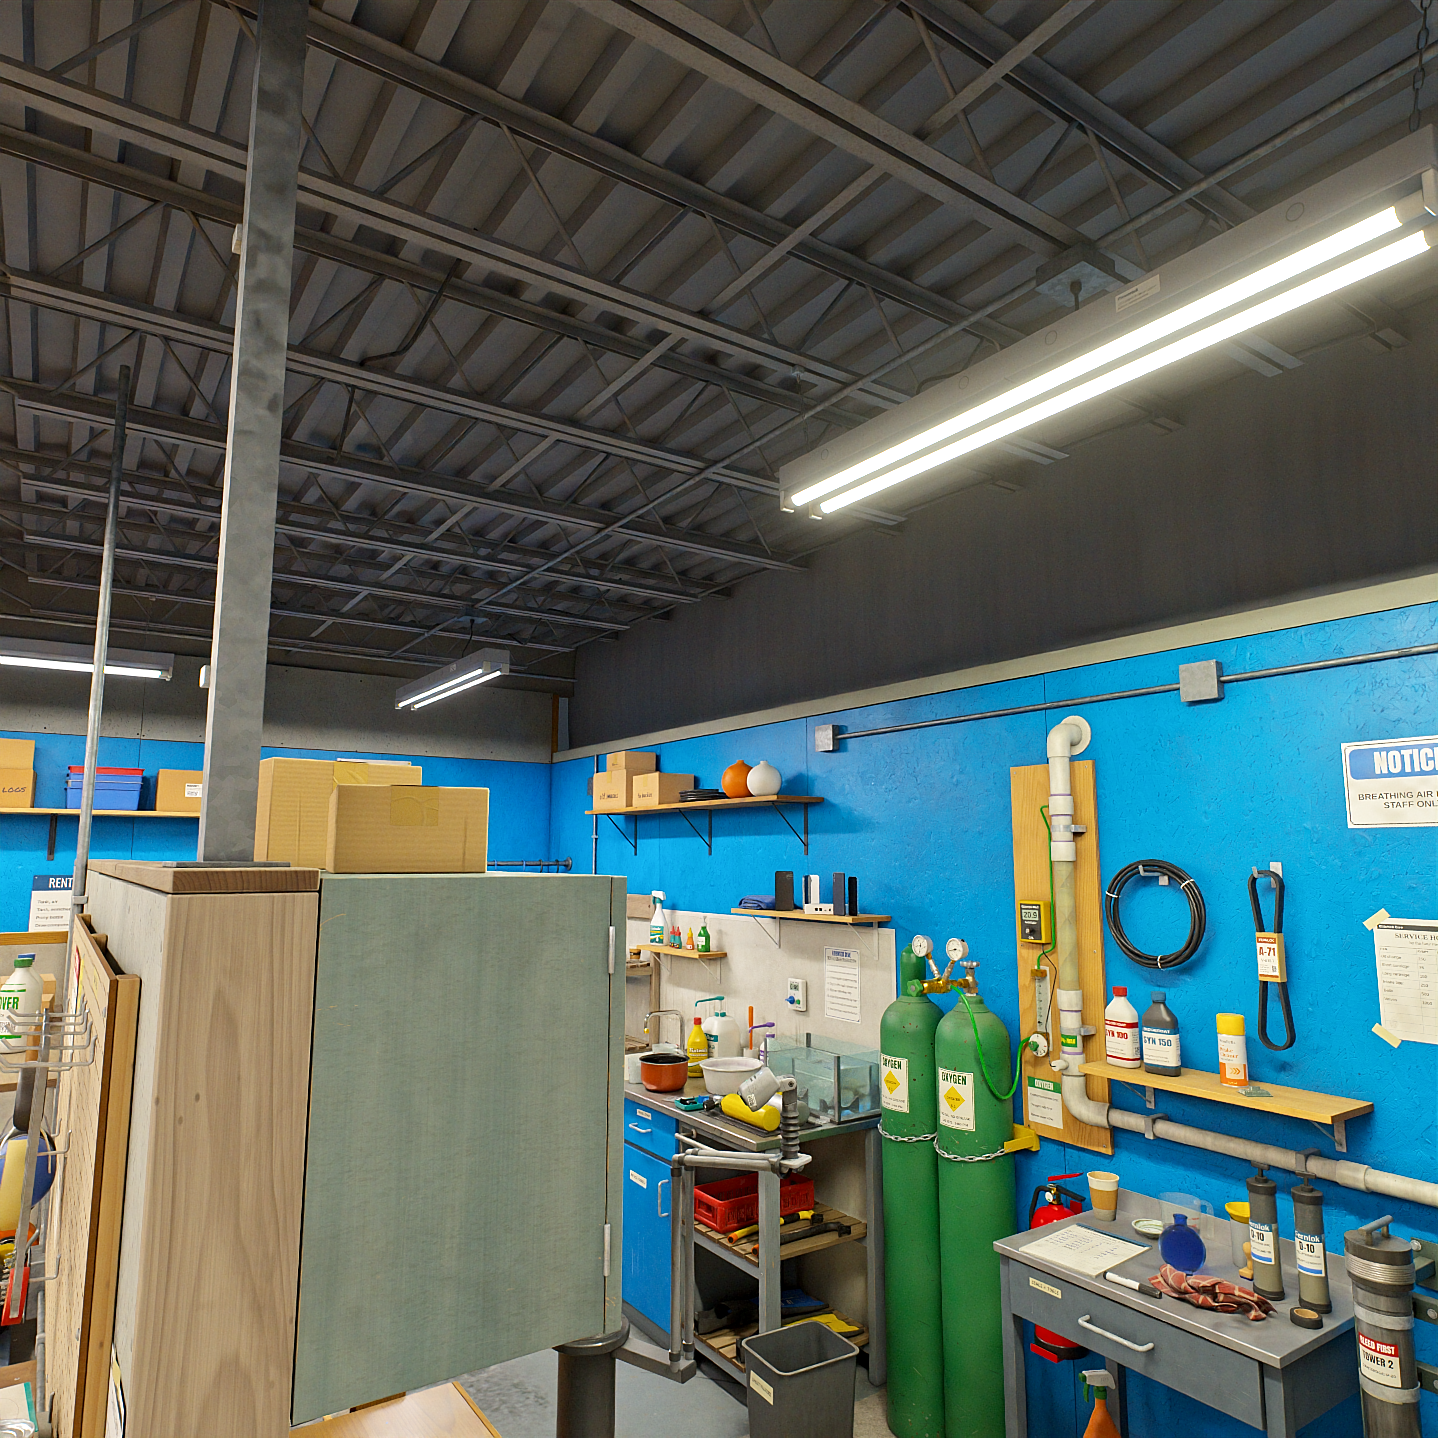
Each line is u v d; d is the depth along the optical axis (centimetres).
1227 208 210.5
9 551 462.9
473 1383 344.4
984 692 340.8
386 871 101.1
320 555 451.8
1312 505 269.7
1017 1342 247.2
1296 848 251.8
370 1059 82.3
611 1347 191.4
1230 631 271.6
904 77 177.4
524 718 626.0
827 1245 343.4
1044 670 322.1
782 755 432.6
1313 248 122.8
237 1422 73.9
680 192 204.4
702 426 318.6
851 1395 289.6
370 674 577.3
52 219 221.6
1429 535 247.7
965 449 180.7
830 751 406.0
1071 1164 298.6
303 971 79.9
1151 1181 277.2
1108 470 325.7
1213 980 267.0
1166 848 281.1
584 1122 92.5
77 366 280.4
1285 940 252.3
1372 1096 233.4
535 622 576.2
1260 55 171.0
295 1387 76.5
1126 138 190.1
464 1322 84.3
